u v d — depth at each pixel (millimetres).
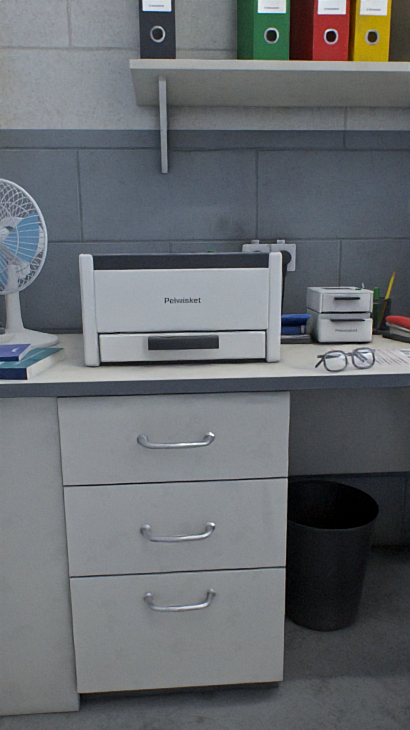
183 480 1014
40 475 1012
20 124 1415
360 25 1155
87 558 1034
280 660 1111
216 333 1055
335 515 1518
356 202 1514
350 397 1549
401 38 1289
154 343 1024
